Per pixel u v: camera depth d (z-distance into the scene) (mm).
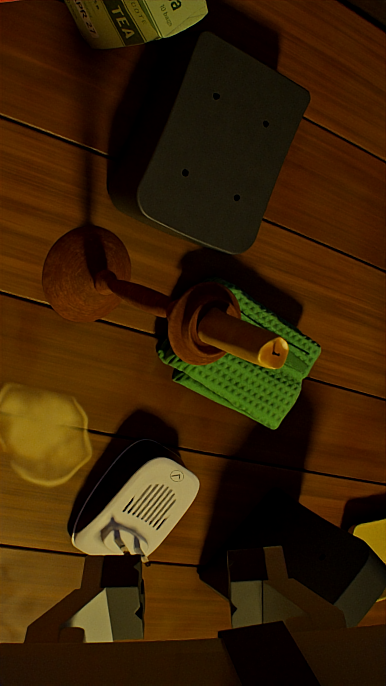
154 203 482
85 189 501
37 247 494
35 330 506
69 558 558
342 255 621
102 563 213
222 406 596
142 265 534
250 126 504
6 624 544
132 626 208
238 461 616
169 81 485
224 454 608
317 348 589
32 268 495
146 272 537
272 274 591
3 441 512
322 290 619
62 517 547
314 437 651
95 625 201
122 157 502
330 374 644
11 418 510
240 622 208
